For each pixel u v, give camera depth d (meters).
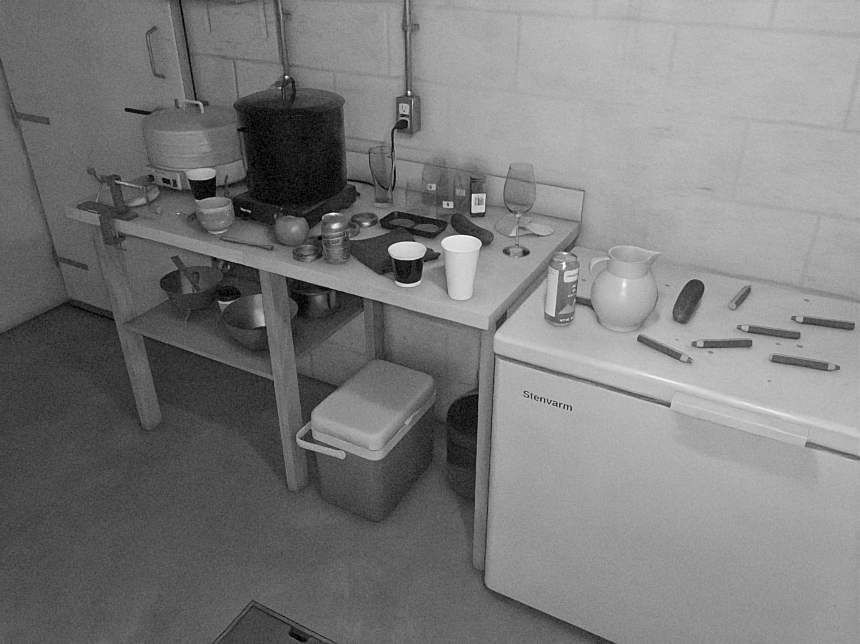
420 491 2.375
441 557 2.136
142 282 3.104
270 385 2.895
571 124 1.961
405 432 2.228
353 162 2.351
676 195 1.909
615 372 1.481
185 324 2.388
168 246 2.913
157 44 2.465
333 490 2.287
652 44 1.775
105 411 2.748
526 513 1.789
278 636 1.909
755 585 1.552
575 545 1.756
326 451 2.188
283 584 2.052
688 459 1.494
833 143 1.681
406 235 1.956
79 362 3.040
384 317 2.604
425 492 2.371
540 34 1.895
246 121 1.903
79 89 2.756
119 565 2.111
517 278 1.753
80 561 2.124
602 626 1.835
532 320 1.638
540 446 1.671
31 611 1.974
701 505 1.528
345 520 2.264
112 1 2.478
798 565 1.479
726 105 1.755
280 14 2.218
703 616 1.660
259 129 1.889
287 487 2.391
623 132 1.903
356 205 2.174
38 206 3.258
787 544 1.469
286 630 1.924
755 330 1.577
